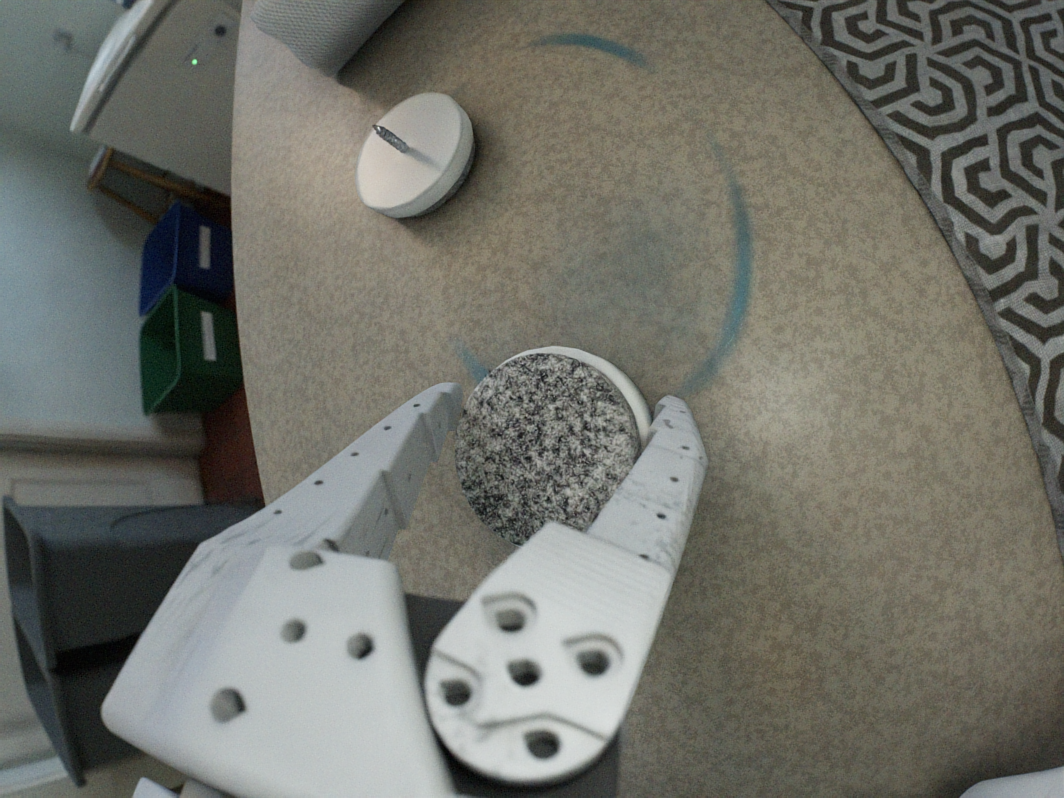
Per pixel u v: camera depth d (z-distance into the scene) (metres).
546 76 0.156
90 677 0.653
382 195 0.164
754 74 0.124
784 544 0.112
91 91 0.909
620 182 0.140
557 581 0.053
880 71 0.106
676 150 0.134
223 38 0.988
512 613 0.052
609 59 0.146
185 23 0.892
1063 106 0.078
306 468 0.187
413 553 0.160
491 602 0.051
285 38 0.171
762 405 0.118
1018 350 0.088
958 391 0.096
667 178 0.134
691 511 0.080
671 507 0.079
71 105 1.278
